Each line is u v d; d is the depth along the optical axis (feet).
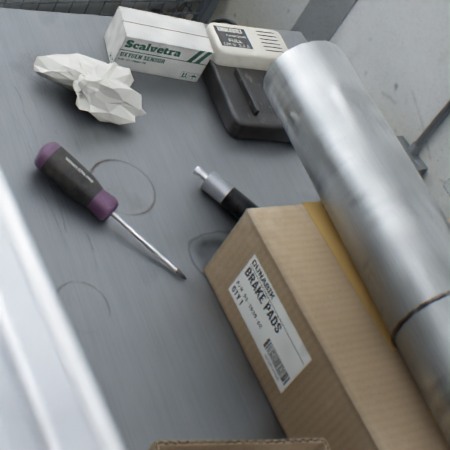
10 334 1.015
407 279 3.017
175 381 3.162
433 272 2.993
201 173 3.847
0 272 1.065
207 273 3.534
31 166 3.620
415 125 7.713
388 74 7.915
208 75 4.361
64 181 3.522
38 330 1.029
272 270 3.230
